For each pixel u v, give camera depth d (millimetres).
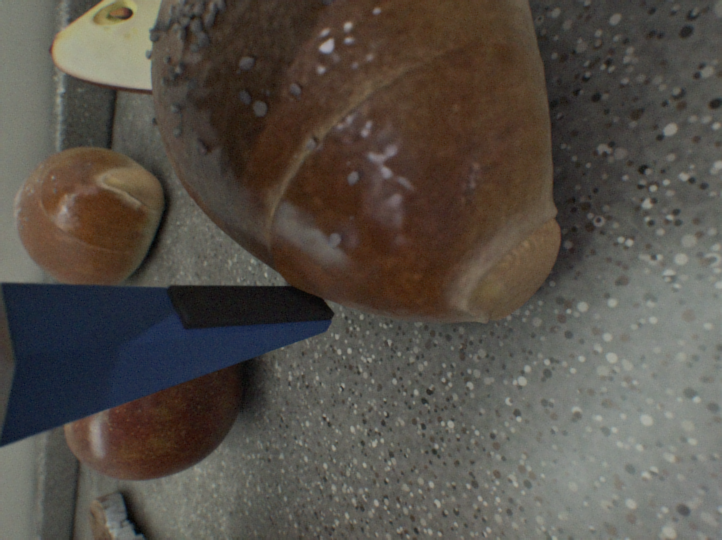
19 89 266
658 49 72
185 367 72
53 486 414
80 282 236
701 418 70
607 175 78
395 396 118
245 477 181
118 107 285
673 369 72
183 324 68
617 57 76
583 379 82
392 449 119
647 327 74
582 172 81
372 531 127
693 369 70
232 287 80
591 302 81
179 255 221
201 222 200
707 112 67
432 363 108
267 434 167
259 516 174
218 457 199
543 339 88
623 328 77
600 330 80
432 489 110
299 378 150
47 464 397
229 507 193
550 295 86
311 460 147
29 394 56
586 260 81
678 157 70
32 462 405
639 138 74
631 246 76
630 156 75
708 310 68
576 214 82
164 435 138
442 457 107
